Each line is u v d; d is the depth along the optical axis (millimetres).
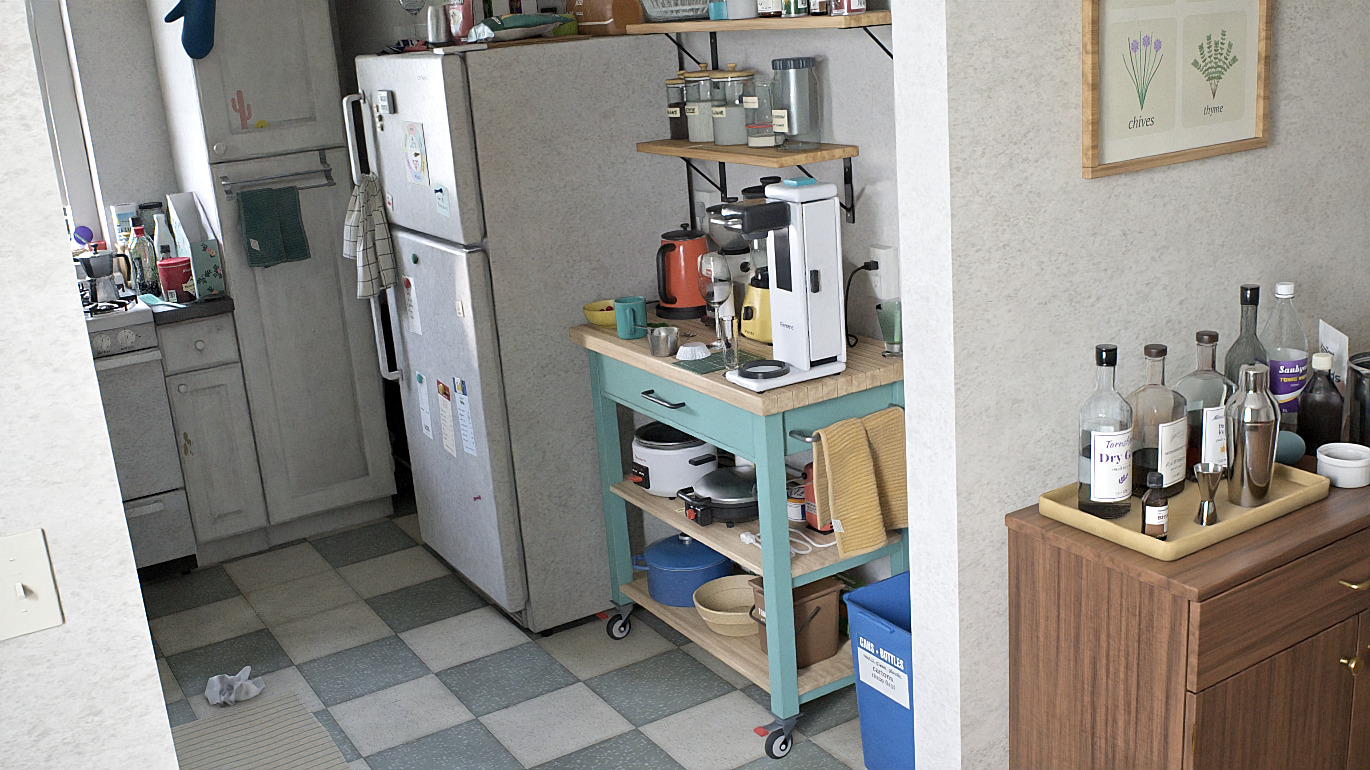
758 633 3417
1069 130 2099
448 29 3793
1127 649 2015
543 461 3737
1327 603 2054
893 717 2944
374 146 3939
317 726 3453
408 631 3973
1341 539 2043
